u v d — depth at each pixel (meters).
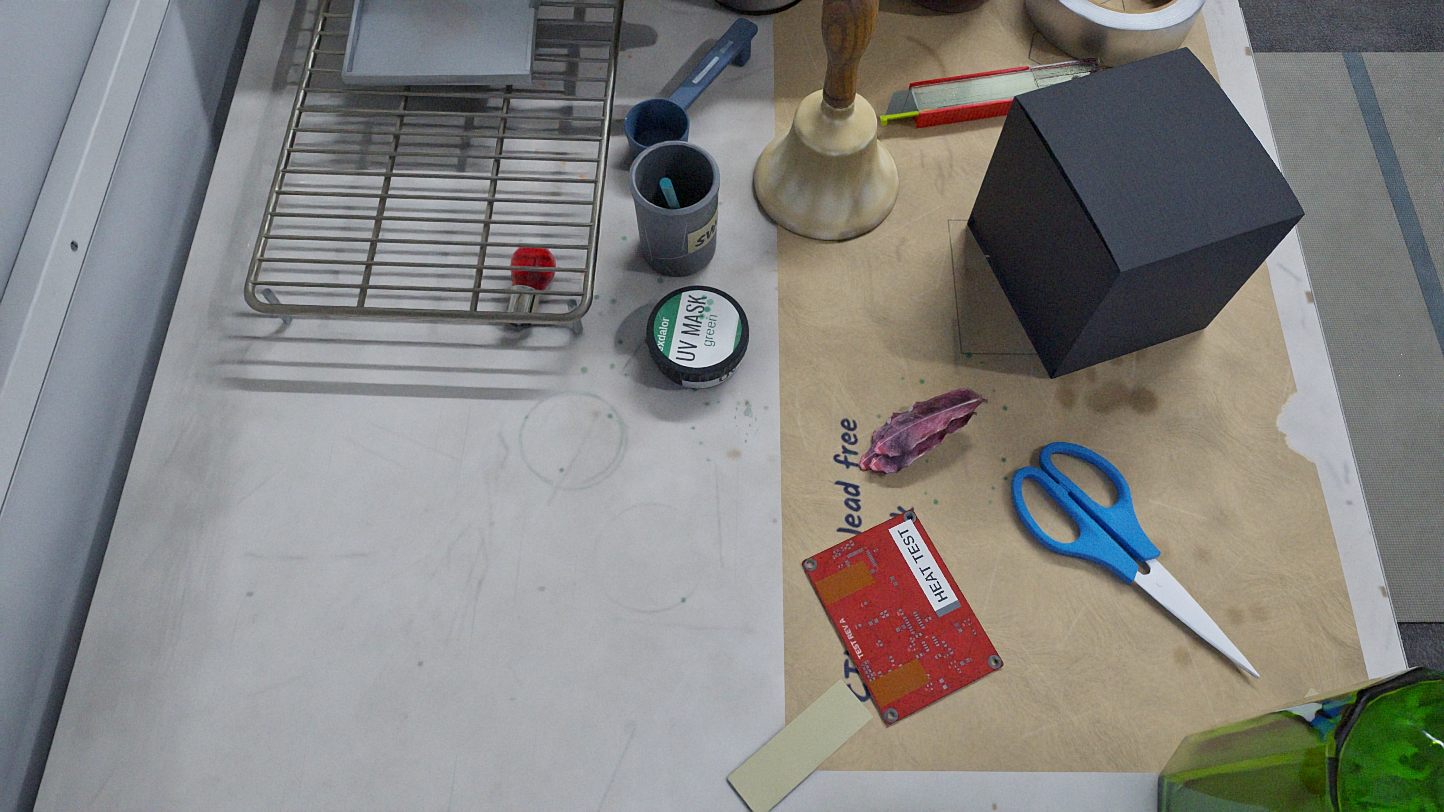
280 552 0.501
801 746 0.463
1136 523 0.500
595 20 0.646
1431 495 1.341
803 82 0.623
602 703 0.472
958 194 0.590
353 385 0.539
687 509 0.511
